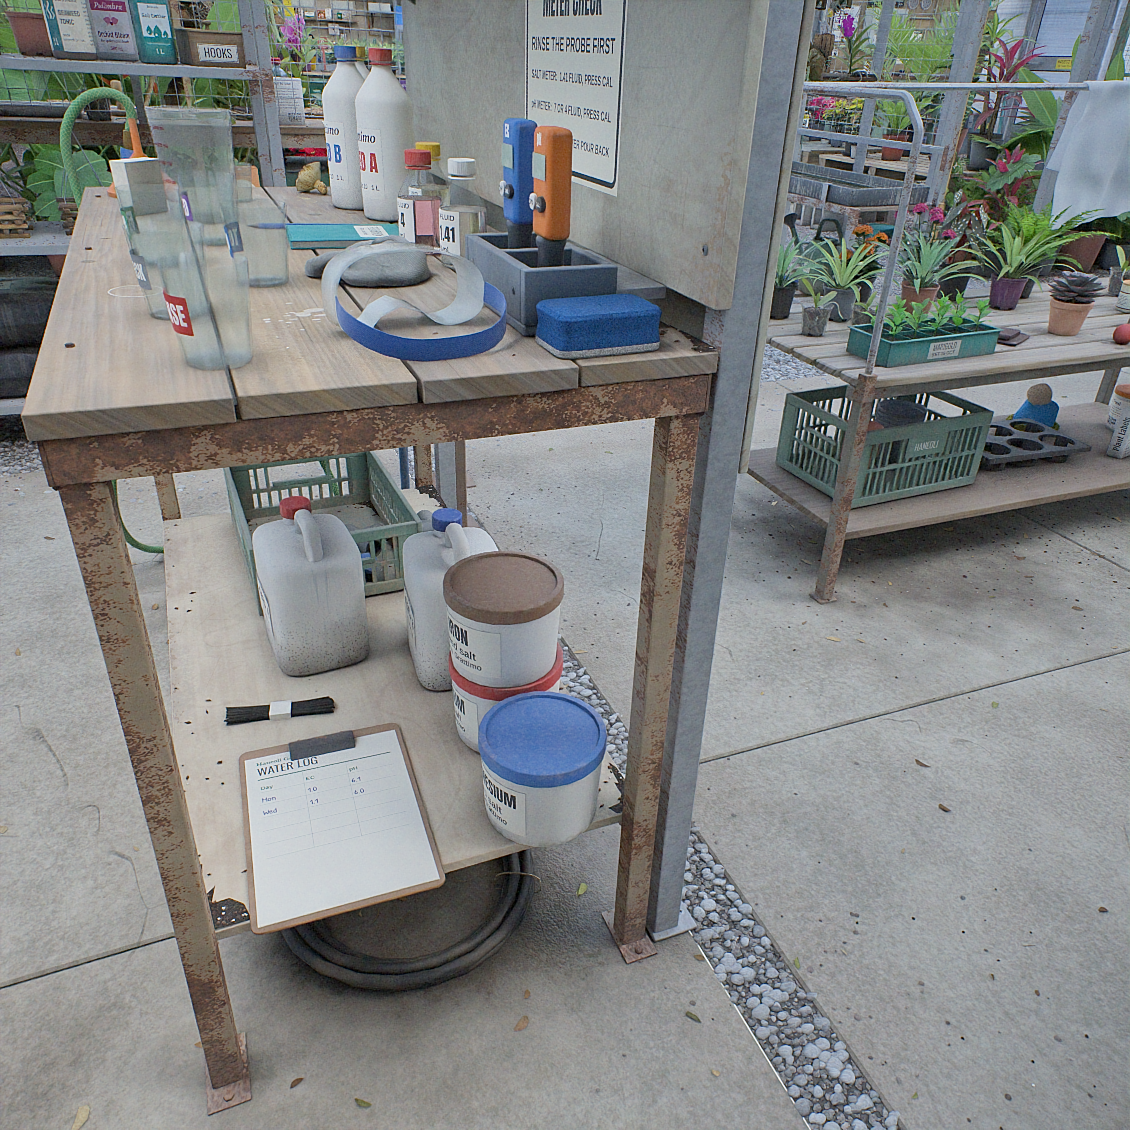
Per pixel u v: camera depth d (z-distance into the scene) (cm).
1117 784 163.0
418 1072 113.3
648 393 87.9
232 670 146.9
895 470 219.0
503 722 118.1
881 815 154.0
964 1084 114.7
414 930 131.0
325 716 137.5
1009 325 225.7
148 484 257.4
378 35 1534.1
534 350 86.8
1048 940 133.7
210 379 76.1
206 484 258.8
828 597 213.5
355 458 194.8
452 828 118.7
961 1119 111.0
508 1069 113.9
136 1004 120.3
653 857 126.6
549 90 113.1
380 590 167.2
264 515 192.3
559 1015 120.3
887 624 206.2
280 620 140.2
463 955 124.4
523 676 123.4
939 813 154.9
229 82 457.5
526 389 82.1
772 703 179.4
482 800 123.2
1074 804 158.2
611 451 290.6
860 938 132.5
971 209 535.0
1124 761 168.5
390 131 139.2
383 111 137.7
